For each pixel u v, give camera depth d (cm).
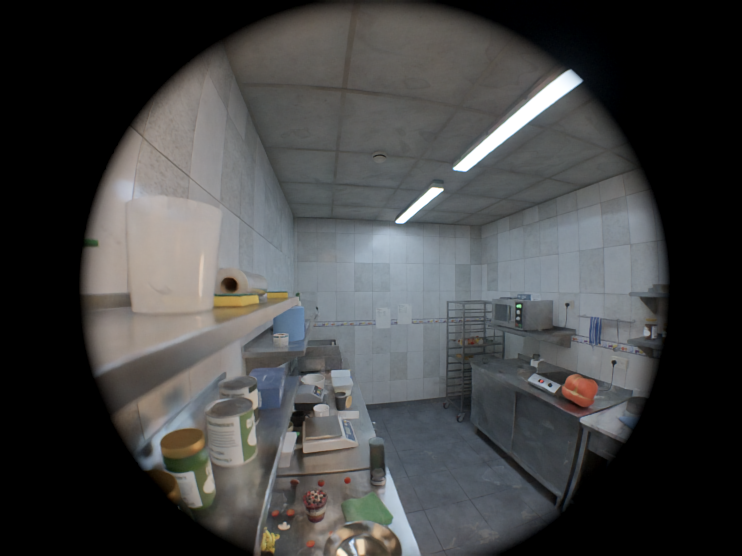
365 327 359.4
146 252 54.0
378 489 104.7
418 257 373.5
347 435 139.6
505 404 237.3
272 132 146.7
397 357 368.5
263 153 164.2
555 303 257.4
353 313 356.1
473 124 139.4
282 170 200.0
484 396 272.1
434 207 300.0
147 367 14.3
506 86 106.5
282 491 101.3
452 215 334.3
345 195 260.8
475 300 368.6
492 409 257.0
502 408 241.3
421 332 375.1
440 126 143.2
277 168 196.0
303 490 102.8
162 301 58.9
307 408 178.6
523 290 305.1
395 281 367.2
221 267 101.1
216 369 93.9
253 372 91.0
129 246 47.9
